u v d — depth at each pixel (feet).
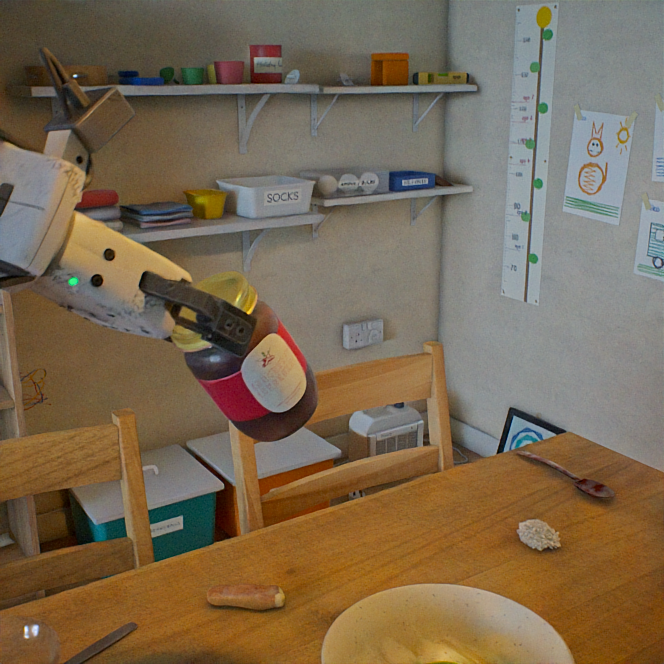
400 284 9.880
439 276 10.175
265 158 8.551
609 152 7.841
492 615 2.684
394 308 9.917
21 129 7.238
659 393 7.805
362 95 8.992
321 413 4.337
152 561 3.775
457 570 3.283
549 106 8.352
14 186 1.544
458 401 10.263
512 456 4.257
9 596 3.577
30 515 7.047
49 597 3.126
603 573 3.259
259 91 7.484
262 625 2.961
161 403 8.573
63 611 3.044
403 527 3.596
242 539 3.509
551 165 8.453
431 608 2.737
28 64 7.146
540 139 8.516
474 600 2.713
